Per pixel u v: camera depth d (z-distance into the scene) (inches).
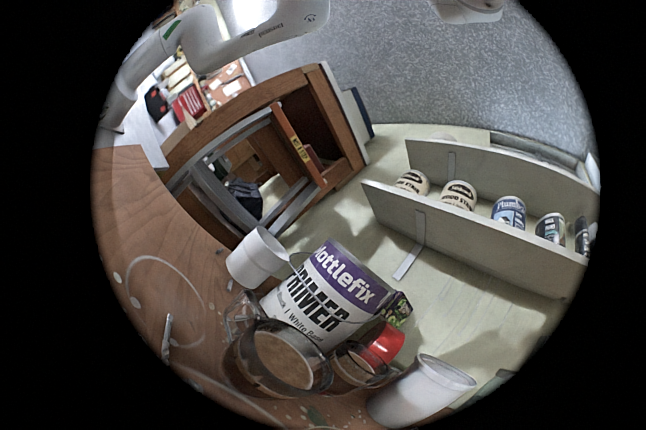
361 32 27.44
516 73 8.72
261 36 4.25
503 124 19.57
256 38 4.25
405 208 12.96
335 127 25.43
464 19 2.24
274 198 40.07
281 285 7.80
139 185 2.35
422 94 32.65
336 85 22.90
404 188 14.95
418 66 26.98
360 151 30.70
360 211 23.53
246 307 5.61
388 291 7.05
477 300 7.20
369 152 37.83
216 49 3.78
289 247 23.19
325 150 41.21
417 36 20.02
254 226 16.02
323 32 33.36
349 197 27.29
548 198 5.25
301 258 20.50
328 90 22.32
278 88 17.28
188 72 53.31
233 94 95.69
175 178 7.96
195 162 9.54
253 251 7.91
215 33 3.07
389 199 14.02
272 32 4.25
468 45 13.43
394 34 23.05
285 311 5.89
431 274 12.01
